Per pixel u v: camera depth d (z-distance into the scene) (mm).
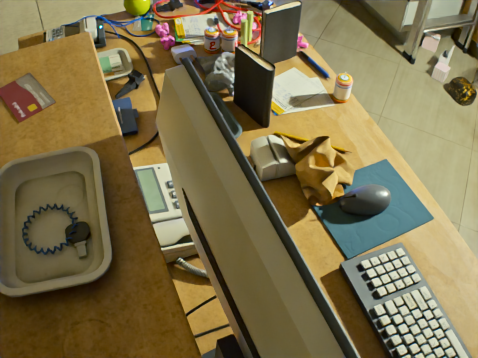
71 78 633
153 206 857
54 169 523
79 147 525
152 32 1295
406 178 988
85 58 661
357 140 1053
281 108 1106
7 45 2267
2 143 554
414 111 2239
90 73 640
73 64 653
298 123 1080
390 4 2483
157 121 562
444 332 762
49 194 504
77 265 451
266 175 955
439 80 2397
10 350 395
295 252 376
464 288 826
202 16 1327
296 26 1162
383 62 2476
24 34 2267
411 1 2357
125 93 1122
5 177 502
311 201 934
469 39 2515
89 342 406
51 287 416
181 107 490
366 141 1052
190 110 481
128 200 506
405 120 2196
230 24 1291
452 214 1858
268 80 969
